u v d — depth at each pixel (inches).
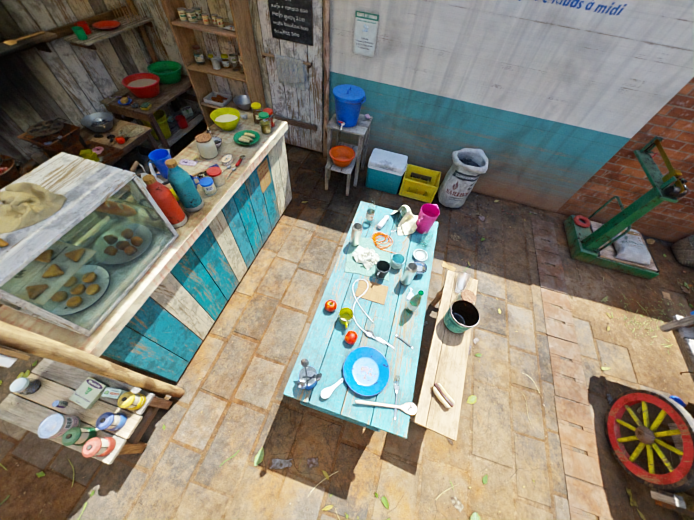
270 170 89.43
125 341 52.27
